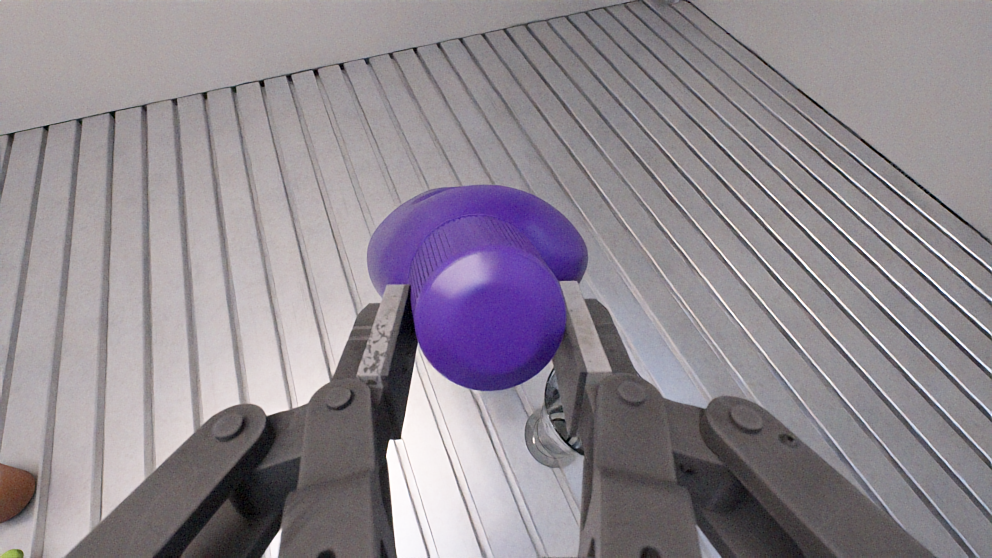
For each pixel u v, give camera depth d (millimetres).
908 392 463
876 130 655
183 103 681
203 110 675
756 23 773
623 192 605
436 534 384
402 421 98
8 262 520
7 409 431
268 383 451
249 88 705
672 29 830
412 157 647
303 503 56
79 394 440
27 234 545
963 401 460
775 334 496
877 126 652
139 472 404
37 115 631
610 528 52
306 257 549
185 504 61
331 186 597
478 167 624
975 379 473
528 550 379
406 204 181
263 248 554
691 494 76
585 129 675
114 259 526
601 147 652
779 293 525
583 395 87
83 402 436
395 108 688
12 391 440
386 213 575
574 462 418
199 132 647
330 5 664
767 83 748
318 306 513
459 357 90
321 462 67
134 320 485
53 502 390
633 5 874
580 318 98
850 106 677
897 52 602
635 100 713
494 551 378
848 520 57
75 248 533
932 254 569
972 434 442
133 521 59
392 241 143
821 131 690
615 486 57
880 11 605
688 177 626
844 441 435
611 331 99
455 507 395
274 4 633
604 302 513
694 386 473
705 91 731
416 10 722
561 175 619
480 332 88
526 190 602
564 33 814
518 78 738
